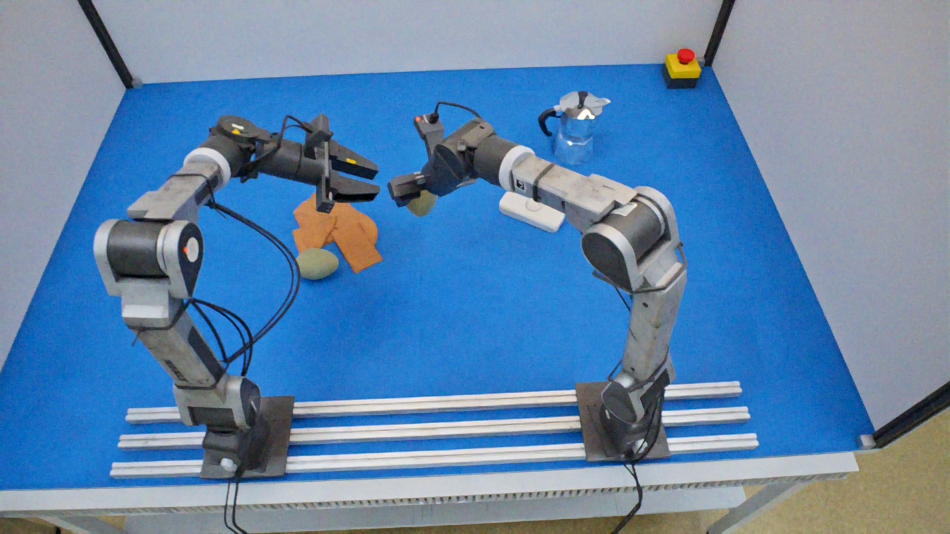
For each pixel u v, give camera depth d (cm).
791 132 116.6
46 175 117.6
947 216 79.3
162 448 94.3
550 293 111.7
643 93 145.3
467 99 144.5
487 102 143.8
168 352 68.7
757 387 100.2
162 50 142.6
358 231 119.6
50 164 118.9
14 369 103.3
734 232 119.8
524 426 94.7
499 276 114.1
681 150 133.7
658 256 65.8
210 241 119.8
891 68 88.4
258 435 89.5
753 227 120.5
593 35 145.0
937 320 81.8
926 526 155.7
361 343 106.0
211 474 90.0
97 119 135.9
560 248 117.9
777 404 98.4
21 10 111.3
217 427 83.0
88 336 107.2
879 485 162.4
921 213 84.0
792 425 96.2
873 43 92.0
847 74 98.8
